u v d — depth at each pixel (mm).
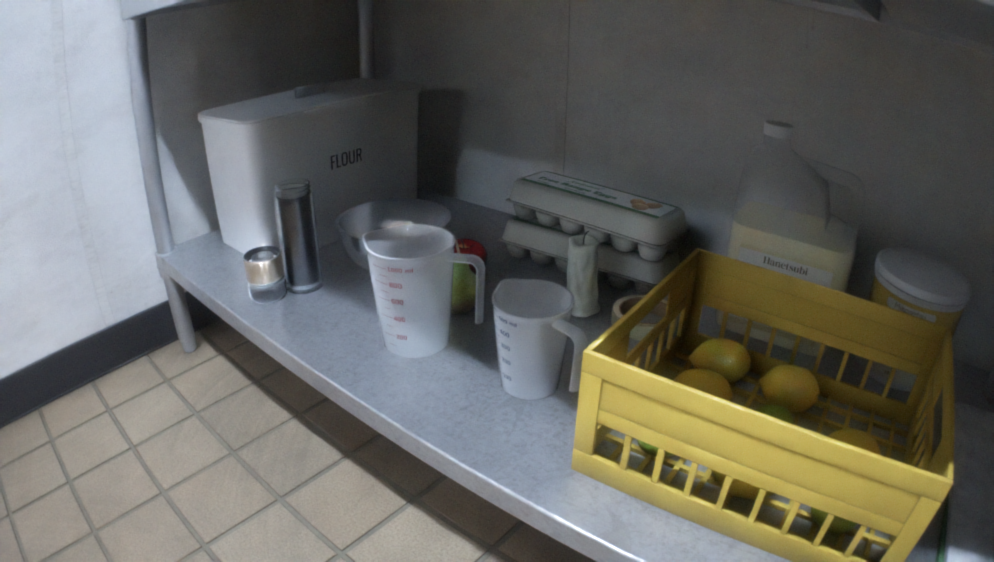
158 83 1030
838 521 478
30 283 906
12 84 758
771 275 705
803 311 695
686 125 1010
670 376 764
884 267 702
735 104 937
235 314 885
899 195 805
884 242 847
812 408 693
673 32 956
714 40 915
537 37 1131
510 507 592
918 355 611
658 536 527
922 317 655
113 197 1026
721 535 522
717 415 482
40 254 913
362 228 1095
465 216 1265
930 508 377
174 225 1168
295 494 862
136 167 1051
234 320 894
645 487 561
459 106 1322
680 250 1109
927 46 685
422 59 1340
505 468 615
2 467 788
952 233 760
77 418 954
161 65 1021
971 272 754
